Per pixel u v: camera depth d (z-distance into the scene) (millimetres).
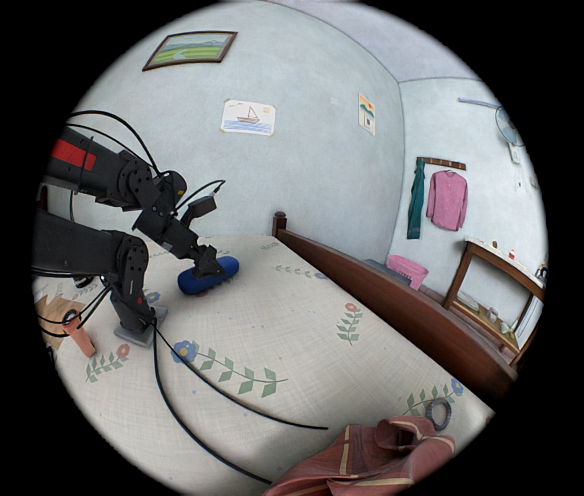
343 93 649
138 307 125
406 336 225
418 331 202
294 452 51
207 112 437
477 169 432
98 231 64
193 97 351
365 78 611
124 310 103
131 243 116
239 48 236
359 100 716
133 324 114
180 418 57
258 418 85
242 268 380
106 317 109
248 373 137
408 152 1169
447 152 704
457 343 114
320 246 499
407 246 1458
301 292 316
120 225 422
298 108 616
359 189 1071
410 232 1314
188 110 382
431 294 1152
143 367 87
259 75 417
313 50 363
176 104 327
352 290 378
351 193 1046
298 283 349
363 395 110
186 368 118
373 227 1346
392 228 1572
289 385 129
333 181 932
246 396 108
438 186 925
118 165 68
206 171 580
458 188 708
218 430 61
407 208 1393
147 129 313
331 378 138
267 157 688
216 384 113
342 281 411
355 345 188
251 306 254
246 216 769
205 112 432
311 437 68
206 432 55
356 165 967
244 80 408
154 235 167
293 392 120
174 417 55
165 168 468
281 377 139
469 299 598
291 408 100
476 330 512
